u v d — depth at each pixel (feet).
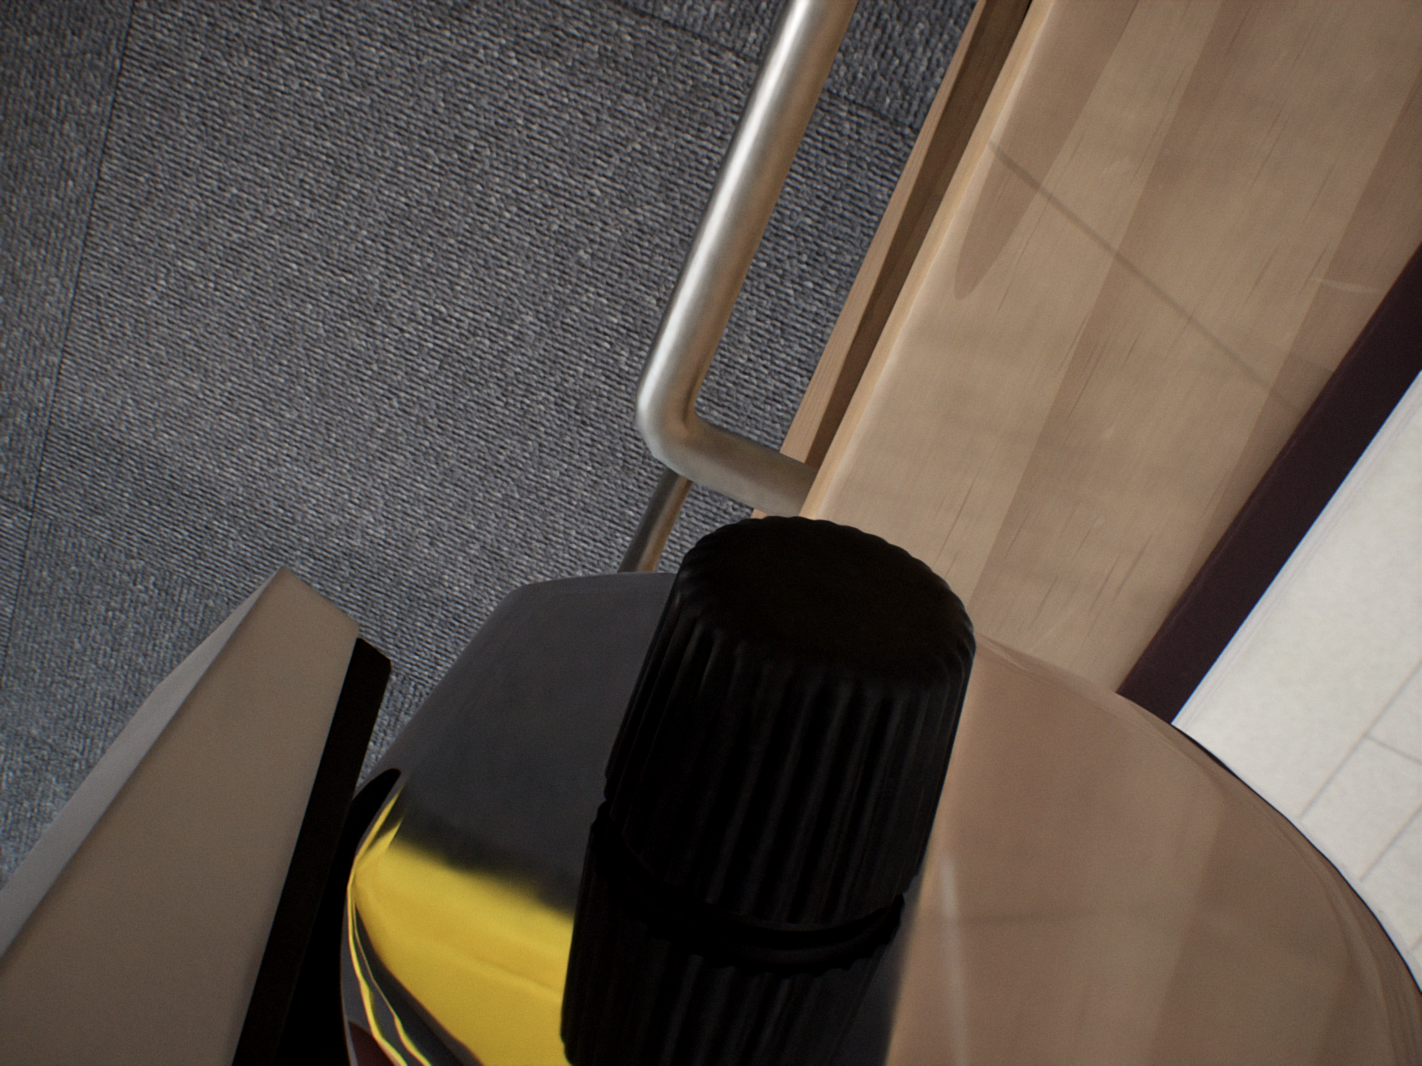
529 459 4.882
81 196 4.797
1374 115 0.805
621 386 4.727
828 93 4.268
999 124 0.845
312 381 4.910
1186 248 0.851
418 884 0.295
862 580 0.300
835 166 4.345
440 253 4.660
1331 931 0.328
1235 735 0.915
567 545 4.980
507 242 4.609
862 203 4.373
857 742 0.287
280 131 4.596
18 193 4.832
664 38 4.288
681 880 0.299
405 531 5.067
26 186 4.817
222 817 0.275
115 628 5.440
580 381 4.745
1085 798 0.340
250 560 5.222
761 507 1.381
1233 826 0.342
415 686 5.305
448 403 4.855
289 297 4.808
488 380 4.799
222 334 4.901
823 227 4.421
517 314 4.695
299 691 0.299
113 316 4.946
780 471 1.373
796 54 1.217
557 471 4.881
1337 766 0.911
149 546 5.274
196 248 4.798
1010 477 0.922
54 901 0.248
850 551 0.305
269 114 4.581
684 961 0.295
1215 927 0.323
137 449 5.128
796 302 4.523
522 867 0.302
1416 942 0.949
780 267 4.490
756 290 4.531
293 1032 0.278
